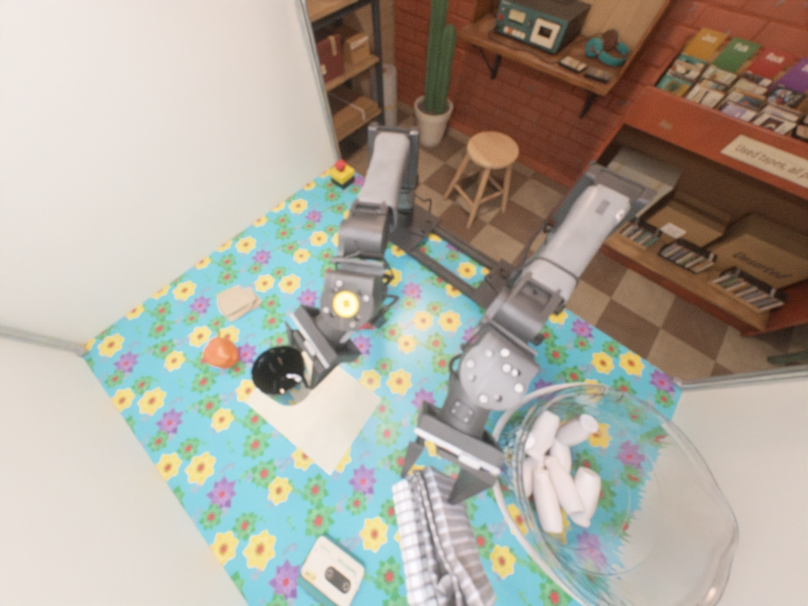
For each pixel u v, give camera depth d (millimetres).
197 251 847
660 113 1093
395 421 677
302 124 861
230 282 843
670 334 1518
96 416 621
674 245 1509
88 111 511
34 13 413
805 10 982
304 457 643
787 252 1309
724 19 1099
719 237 1527
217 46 595
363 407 691
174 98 593
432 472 348
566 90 1596
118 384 712
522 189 1985
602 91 1191
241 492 614
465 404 303
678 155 1467
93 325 745
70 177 545
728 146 1035
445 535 299
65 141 512
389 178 387
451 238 881
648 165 1496
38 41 430
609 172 351
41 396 558
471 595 263
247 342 762
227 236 896
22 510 394
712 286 1515
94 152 549
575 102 1609
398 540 579
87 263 651
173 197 706
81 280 662
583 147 1746
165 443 655
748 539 419
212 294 825
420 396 703
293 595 542
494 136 1549
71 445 524
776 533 398
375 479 625
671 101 1051
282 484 620
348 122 1755
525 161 2063
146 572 448
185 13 531
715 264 1536
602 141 1659
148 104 567
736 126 988
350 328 288
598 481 536
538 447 570
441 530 303
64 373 650
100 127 535
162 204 697
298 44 715
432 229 891
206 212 796
